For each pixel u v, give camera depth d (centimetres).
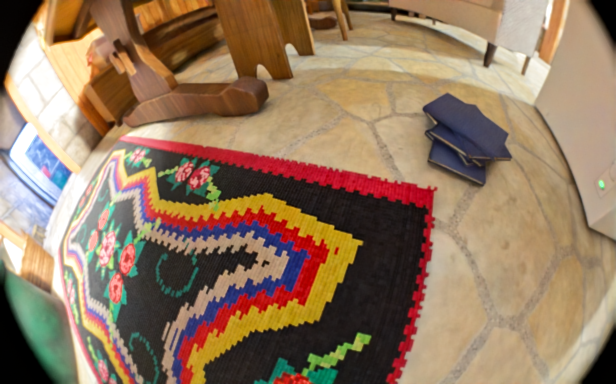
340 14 75.2
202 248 29.6
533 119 38.8
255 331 21.3
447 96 36.7
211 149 44.9
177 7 108.4
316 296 23.7
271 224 30.9
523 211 24.3
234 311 23.1
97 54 58.9
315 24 111.6
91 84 53.9
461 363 14.1
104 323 18.8
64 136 54.7
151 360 16.5
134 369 14.0
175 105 53.0
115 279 26.1
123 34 27.5
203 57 134.6
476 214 26.7
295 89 57.3
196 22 56.3
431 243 25.2
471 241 24.4
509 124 38.4
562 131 27.0
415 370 15.6
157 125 65.3
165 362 16.9
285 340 20.4
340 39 90.8
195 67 115.0
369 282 23.8
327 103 49.8
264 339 20.6
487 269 21.2
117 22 22.8
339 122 44.4
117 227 35.1
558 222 19.8
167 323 21.5
